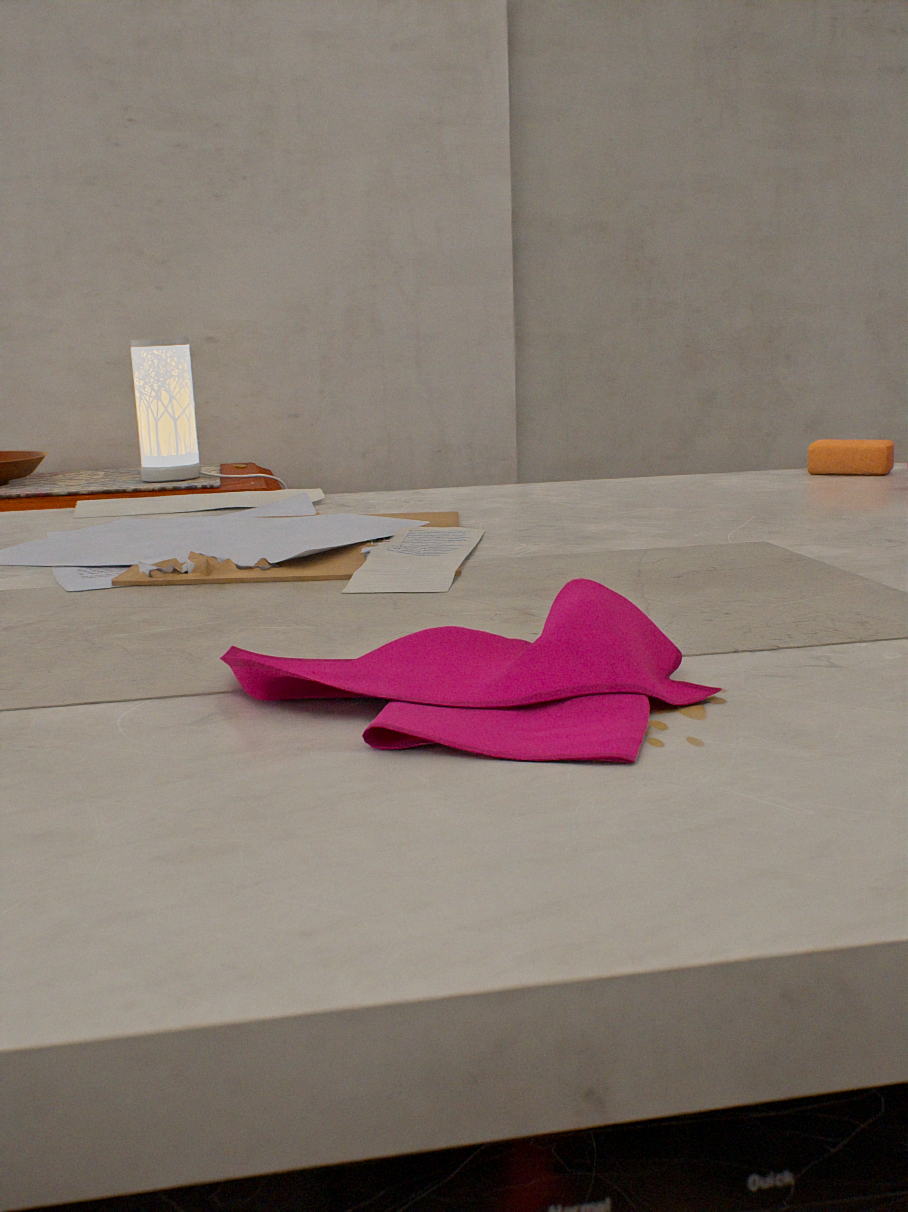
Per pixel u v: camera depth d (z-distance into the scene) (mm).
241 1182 347
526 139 2869
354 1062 316
